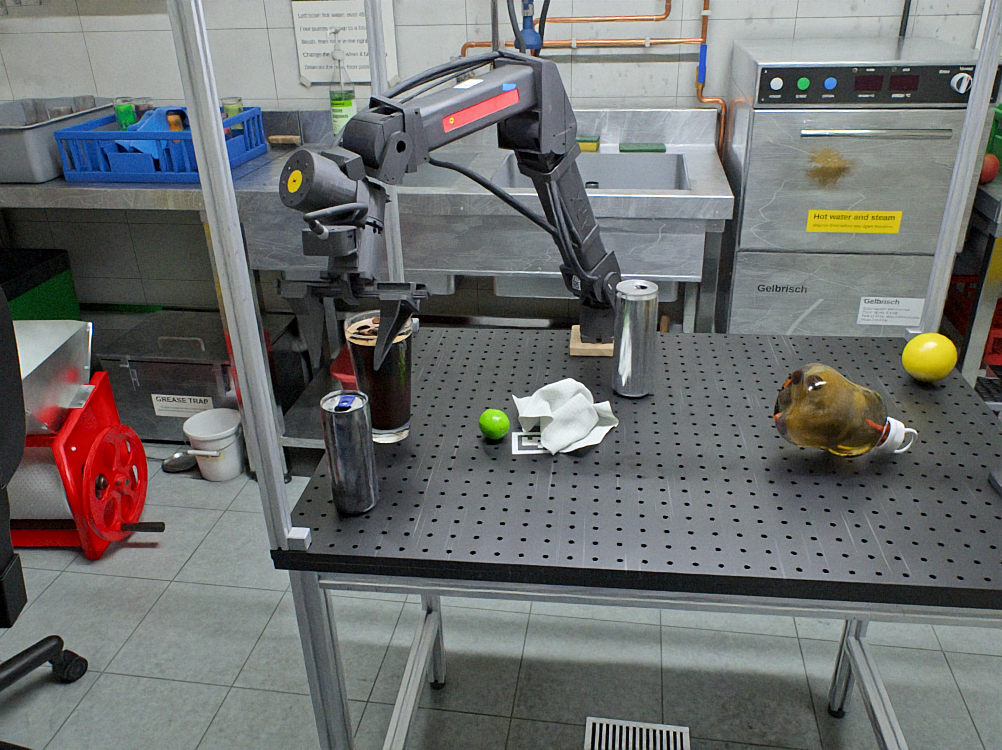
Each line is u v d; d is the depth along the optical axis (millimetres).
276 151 2467
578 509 927
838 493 940
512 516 918
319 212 771
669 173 2307
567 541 876
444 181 2418
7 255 2764
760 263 1987
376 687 1742
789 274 1988
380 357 897
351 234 837
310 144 2549
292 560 879
